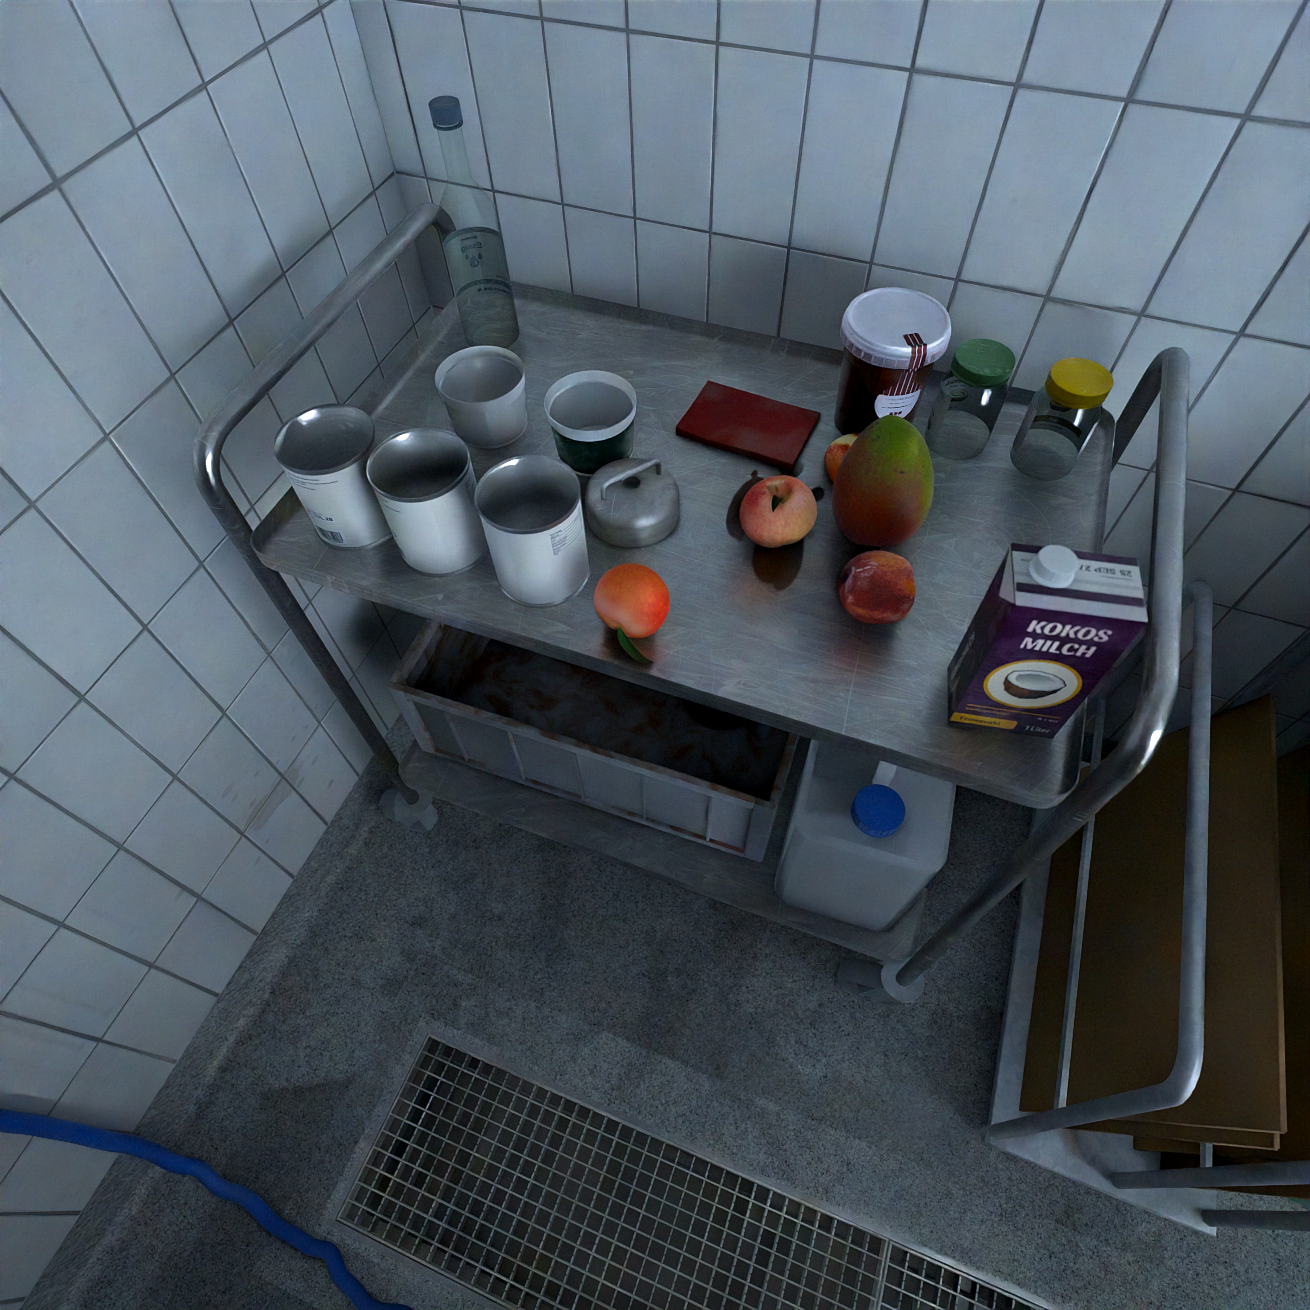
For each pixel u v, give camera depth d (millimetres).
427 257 1245
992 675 700
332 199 1053
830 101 881
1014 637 653
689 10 862
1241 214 827
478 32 958
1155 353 965
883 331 878
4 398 749
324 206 1045
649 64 918
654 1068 1358
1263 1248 1212
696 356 1085
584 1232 1340
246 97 893
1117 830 1358
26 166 710
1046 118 823
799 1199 1256
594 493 890
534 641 810
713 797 1155
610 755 1152
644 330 1118
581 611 856
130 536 918
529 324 1130
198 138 854
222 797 1193
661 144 983
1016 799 723
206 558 1034
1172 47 746
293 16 918
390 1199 1266
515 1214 1260
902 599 791
